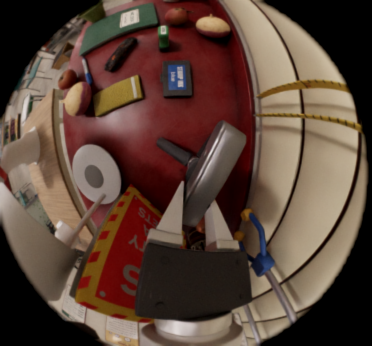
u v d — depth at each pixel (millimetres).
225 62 209
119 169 294
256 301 122
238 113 262
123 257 141
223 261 78
